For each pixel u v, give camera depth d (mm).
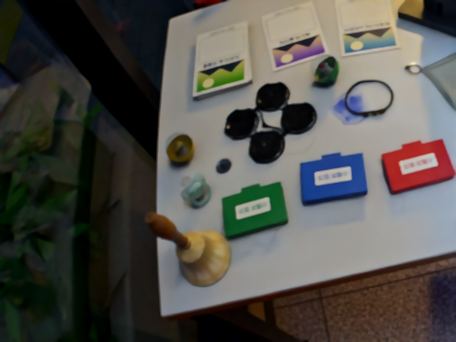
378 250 611
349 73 714
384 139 671
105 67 629
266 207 613
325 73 693
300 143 667
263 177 646
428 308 1338
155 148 876
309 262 603
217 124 679
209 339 996
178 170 649
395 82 709
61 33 528
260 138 662
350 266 602
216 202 631
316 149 663
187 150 651
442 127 680
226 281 591
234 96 698
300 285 592
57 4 481
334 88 703
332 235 617
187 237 536
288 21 757
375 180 647
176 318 591
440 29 745
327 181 628
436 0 718
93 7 542
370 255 608
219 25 759
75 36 546
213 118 683
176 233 499
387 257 608
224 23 760
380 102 694
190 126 678
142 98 731
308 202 626
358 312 1330
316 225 622
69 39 546
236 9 774
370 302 1341
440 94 702
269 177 646
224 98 697
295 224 622
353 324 1317
